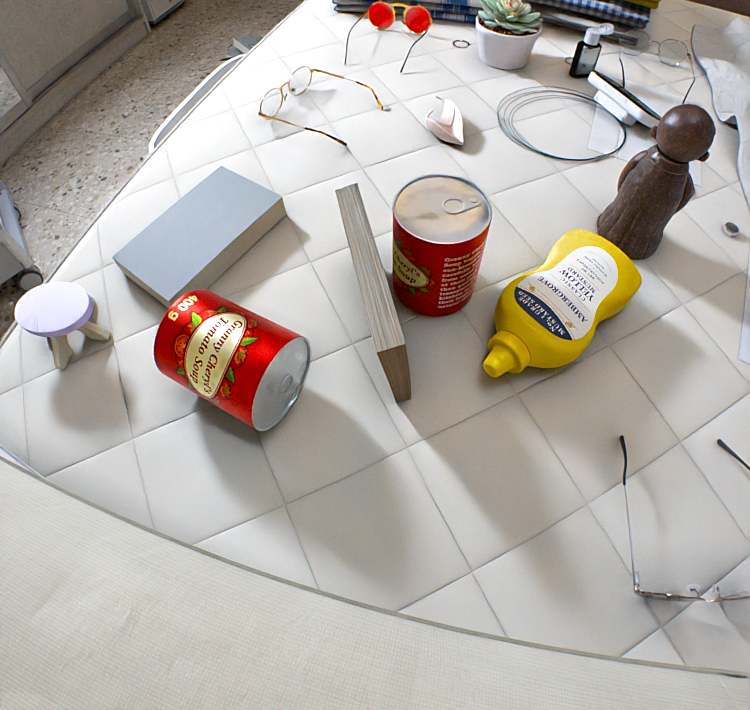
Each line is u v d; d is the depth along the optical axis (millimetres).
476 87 680
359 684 134
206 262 478
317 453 406
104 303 494
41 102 1638
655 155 418
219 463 403
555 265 437
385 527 373
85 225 1367
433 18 803
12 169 1554
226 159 608
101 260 527
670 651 312
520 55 682
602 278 426
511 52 674
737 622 318
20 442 413
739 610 322
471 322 468
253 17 2057
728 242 517
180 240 495
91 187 1459
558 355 401
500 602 340
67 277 516
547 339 395
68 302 426
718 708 141
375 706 129
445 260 394
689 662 307
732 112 654
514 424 413
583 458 395
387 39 767
